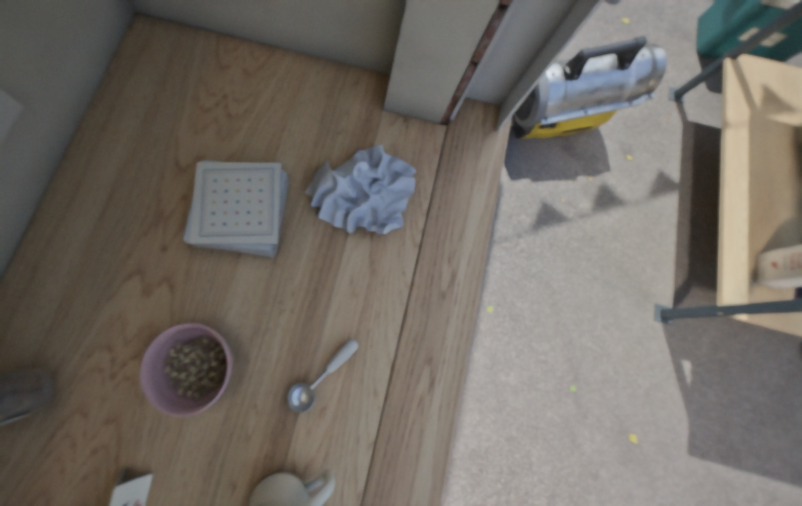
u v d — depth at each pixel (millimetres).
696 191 1549
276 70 583
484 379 1356
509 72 507
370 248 517
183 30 599
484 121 567
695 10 1774
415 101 534
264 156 548
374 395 471
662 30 1743
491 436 1310
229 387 470
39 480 442
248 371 475
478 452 1297
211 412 463
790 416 1342
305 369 477
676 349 1393
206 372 454
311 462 451
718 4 1651
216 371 468
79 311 490
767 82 1399
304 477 447
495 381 1355
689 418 1335
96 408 462
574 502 1265
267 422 461
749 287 1208
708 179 1563
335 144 554
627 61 1233
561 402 1341
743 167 1312
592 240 1490
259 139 554
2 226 482
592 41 1722
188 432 457
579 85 1289
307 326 490
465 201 536
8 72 439
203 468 448
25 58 454
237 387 470
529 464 1291
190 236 476
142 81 575
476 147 557
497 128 558
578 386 1355
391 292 502
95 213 522
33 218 519
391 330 490
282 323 490
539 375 1362
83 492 439
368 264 511
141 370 419
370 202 523
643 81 1279
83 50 532
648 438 1317
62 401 463
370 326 491
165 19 604
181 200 529
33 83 472
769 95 1385
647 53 1258
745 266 1225
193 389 462
